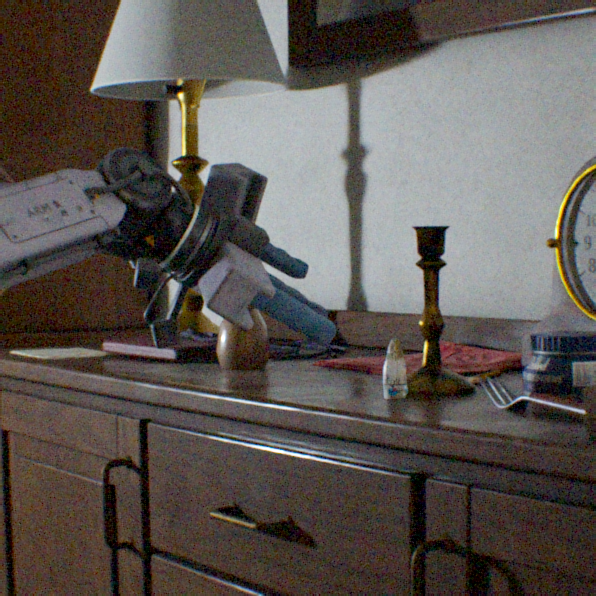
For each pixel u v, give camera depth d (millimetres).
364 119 2004
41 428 1797
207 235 1227
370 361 1673
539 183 1717
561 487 1059
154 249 1235
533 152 1724
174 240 1220
